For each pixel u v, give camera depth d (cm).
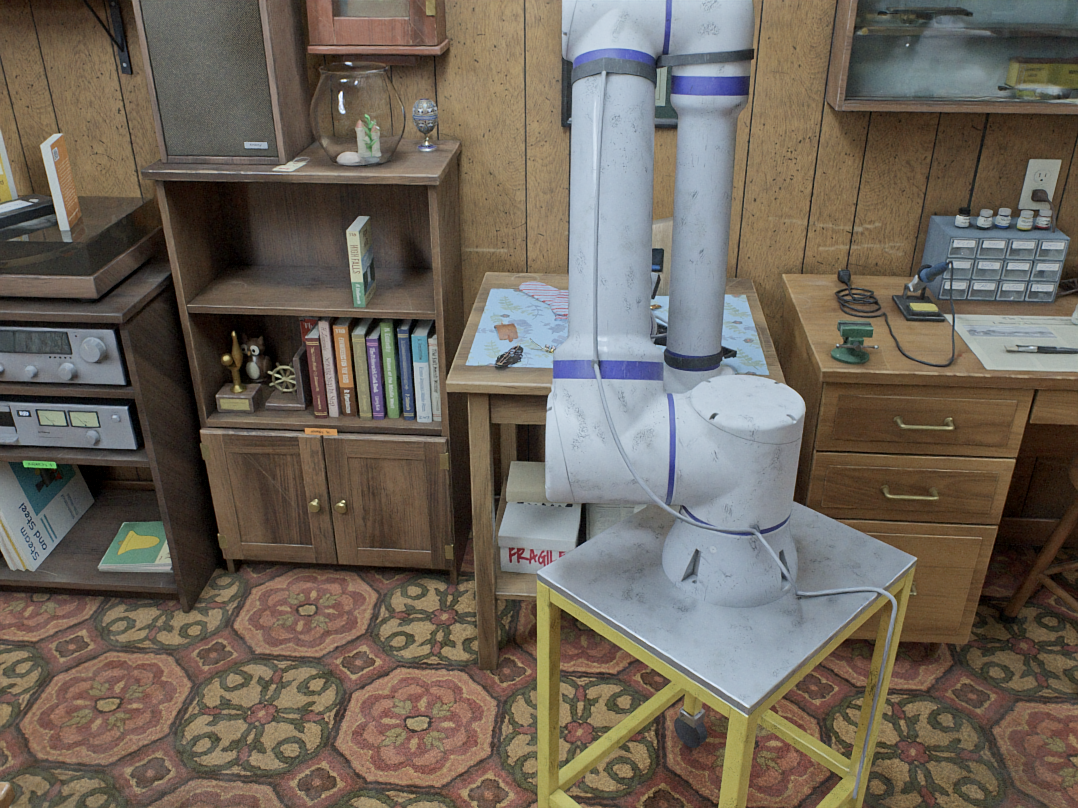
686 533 140.0
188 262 217.5
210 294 222.9
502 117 220.9
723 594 137.2
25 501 241.1
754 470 129.5
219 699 212.8
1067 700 211.6
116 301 203.8
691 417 131.1
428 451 227.0
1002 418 187.5
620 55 131.5
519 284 227.6
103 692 214.7
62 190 199.1
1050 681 216.7
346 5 201.1
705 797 189.4
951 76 198.0
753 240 229.6
